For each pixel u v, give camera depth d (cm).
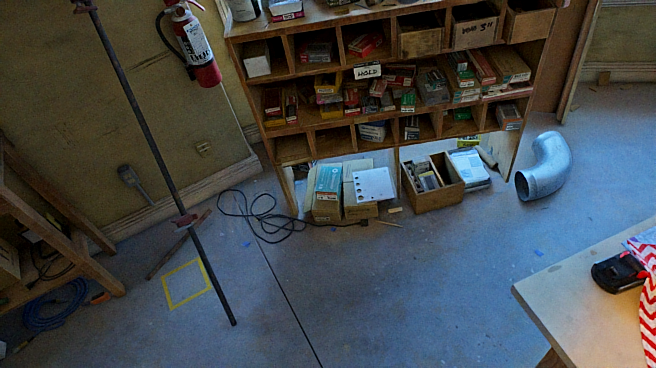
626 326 91.7
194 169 231.8
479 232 208.7
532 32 151.7
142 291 212.1
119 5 162.5
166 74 189.4
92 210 215.6
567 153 214.7
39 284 186.9
